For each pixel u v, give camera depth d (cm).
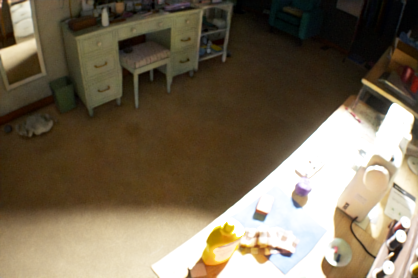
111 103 236.5
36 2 171.9
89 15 189.7
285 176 87.4
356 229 69.0
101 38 185.8
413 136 104.8
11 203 139.9
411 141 97.6
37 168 167.8
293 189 82.9
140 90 256.2
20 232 125.3
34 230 129.1
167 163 186.5
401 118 74.9
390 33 313.0
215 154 197.0
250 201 78.7
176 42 240.1
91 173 172.0
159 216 151.9
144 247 134.2
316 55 369.8
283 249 64.5
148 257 129.5
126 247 132.7
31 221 133.5
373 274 39.9
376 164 60.3
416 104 117.0
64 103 215.4
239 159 194.5
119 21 194.3
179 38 239.9
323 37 415.8
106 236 136.4
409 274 31.1
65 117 215.6
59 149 185.6
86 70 190.6
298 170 88.3
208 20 306.6
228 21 285.7
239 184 175.9
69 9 197.0
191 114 232.5
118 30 192.4
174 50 243.4
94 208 150.4
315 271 58.9
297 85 289.3
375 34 335.4
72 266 117.0
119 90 223.9
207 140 208.3
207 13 305.5
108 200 156.6
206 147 202.1
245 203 78.1
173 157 191.5
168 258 62.2
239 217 73.8
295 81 296.3
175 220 150.7
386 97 124.9
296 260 62.1
